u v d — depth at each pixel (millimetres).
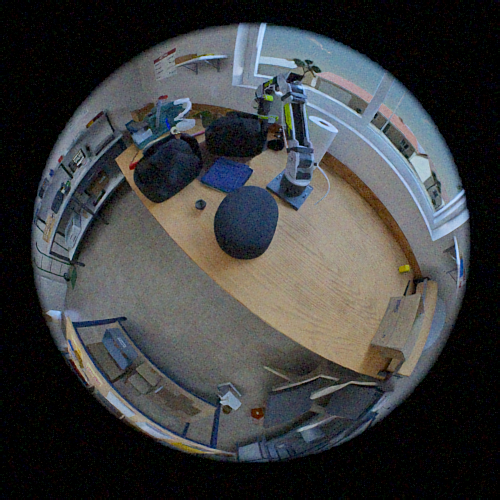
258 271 390
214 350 1013
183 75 376
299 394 589
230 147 460
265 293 373
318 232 447
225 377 918
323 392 460
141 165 313
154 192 356
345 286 398
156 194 371
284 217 450
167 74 339
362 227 484
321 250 428
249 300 364
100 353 381
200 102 641
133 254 1189
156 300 1090
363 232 476
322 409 477
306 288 387
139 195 429
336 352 322
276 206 335
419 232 340
